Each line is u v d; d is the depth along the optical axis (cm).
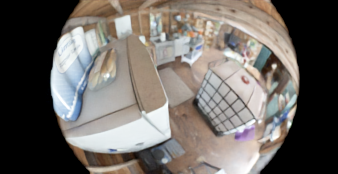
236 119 84.3
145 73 22.1
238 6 36.3
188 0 87.3
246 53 190.1
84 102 13.5
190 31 224.1
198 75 272.9
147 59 27.4
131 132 17.2
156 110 15.0
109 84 20.2
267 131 74.3
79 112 9.9
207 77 123.2
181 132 147.1
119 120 13.4
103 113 13.5
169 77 258.6
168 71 278.9
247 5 25.1
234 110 84.3
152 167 74.3
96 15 53.6
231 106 89.0
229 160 82.2
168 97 207.3
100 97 16.5
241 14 64.1
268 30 33.0
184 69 291.6
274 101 117.1
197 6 131.4
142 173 62.2
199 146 123.3
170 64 309.5
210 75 111.7
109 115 13.6
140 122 15.4
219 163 84.2
